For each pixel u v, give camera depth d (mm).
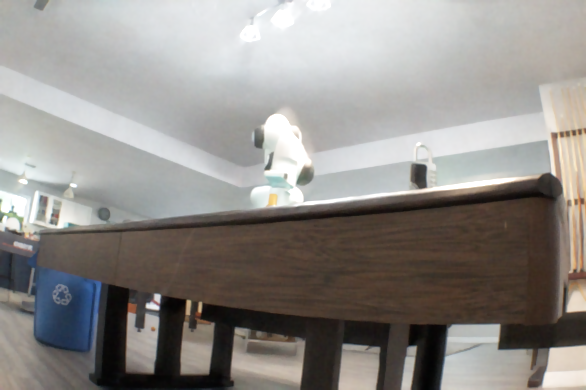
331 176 4759
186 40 2880
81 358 2249
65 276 2473
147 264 1166
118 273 1283
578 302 2149
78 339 2454
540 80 2682
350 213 741
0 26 2533
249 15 2558
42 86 3553
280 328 1872
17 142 5439
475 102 3241
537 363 3292
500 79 2820
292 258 810
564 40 2138
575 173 2366
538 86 2749
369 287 680
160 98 3845
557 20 1980
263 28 2690
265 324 1939
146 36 2833
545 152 3304
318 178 4880
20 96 3352
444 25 2370
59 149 5619
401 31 2526
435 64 2825
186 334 5256
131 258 1243
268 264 847
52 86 3635
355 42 2732
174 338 2164
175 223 1093
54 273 2454
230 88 3570
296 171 1484
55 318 2382
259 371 3111
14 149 5806
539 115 3144
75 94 3813
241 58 3086
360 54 2867
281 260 827
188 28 2731
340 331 997
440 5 2192
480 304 541
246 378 2736
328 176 4770
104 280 1348
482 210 581
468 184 602
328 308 722
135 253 1232
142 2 2432
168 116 4244
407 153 4047
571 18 1908
